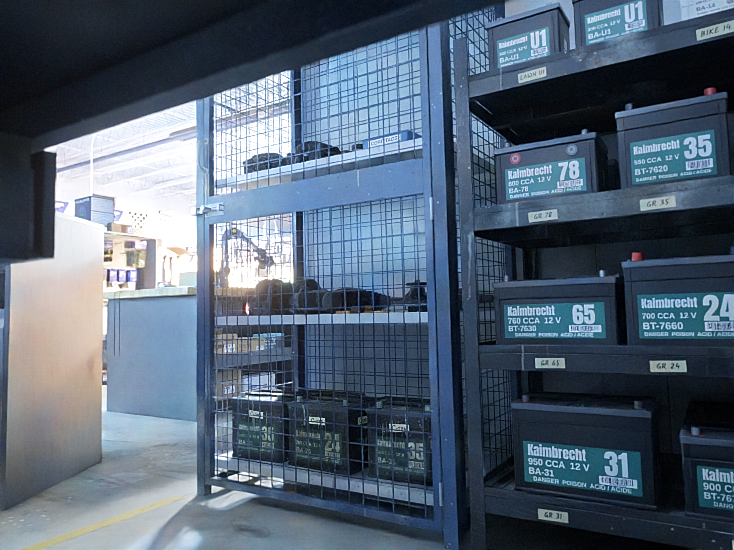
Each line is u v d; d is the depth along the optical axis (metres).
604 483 1.335
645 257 1.823
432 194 1.563
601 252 1.895
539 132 1.968
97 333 2.456
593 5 1.401
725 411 1.523
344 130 2.488
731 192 1.189
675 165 1.289
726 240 1.707
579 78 1.512
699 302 1.248
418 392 2.230
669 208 1.249
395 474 1.686
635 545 1.477
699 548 1.187
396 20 0.375
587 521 1.306
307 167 1.814
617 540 1.511
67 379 2.222
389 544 1.521
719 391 1.697
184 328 3.448
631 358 1.275
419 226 2.265
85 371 2.353
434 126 1.565
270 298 1.868
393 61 2.371
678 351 1.228
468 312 1.484
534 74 1.426
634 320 1.318
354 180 1.699
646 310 1.305
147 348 3.625
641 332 1.308
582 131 1.416
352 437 1.775
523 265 1.968
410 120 2.270
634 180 1.332
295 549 1.503
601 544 1.488
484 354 1.459
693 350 1.213
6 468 1.863
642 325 1.308
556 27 1.451
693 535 1.194
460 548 1.475
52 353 2.130
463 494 1.512
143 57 0.505
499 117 1.759
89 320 2.394
